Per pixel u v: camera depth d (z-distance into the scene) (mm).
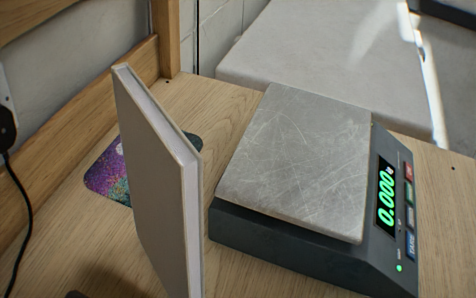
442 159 624
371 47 1069
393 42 1123
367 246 395
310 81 876
